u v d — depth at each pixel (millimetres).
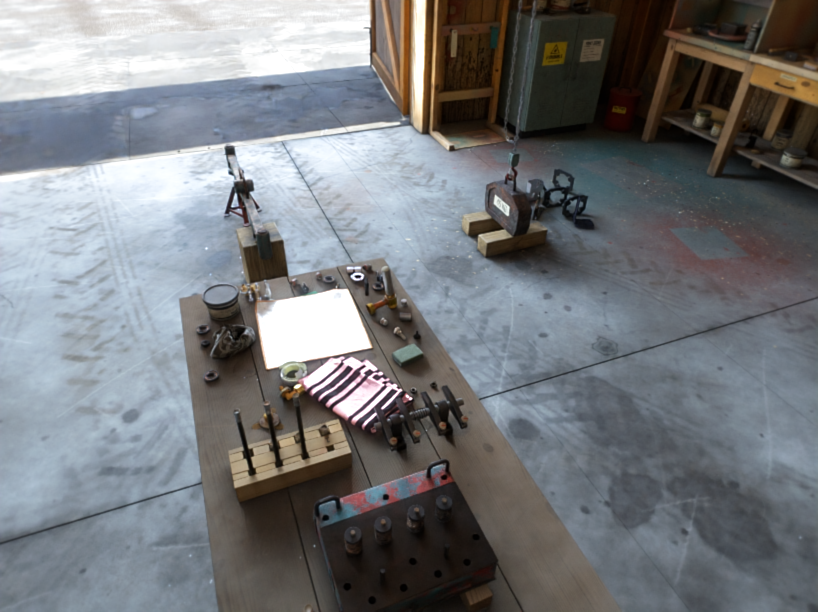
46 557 1752
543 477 2022
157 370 2424
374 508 919
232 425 1168
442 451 1125
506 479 1075
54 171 4025
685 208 3740
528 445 2136
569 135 4793
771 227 3551
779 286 3024
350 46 7206
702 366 2507
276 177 4012
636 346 2608
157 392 2320
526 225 3159
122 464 2034
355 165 4206
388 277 1426
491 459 1111
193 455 2071
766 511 1928
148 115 4992
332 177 4029
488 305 2840
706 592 1702
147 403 2271
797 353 2589
